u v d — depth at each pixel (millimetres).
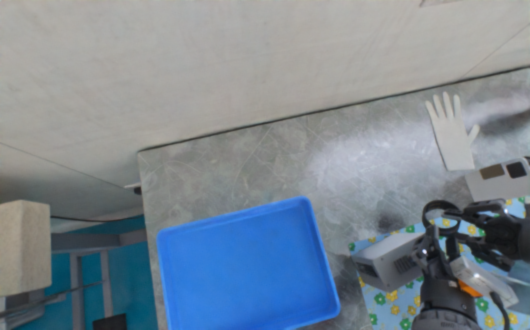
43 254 583
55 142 566
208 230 639
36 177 714
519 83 782
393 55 566
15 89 392
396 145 716
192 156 695
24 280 522
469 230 655
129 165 799
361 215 661
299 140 714
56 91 419
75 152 633
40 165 652
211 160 693
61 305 1246
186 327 578
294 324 555
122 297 1263
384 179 689
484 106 757
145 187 669
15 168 633
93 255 1314
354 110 743
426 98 760
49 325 1221
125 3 308
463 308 380
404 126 733
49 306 1243
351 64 561
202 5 338
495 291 376
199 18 356
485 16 509
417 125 735
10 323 1047
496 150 719
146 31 354
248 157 697
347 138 719
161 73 442
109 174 829
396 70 635
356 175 690
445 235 530
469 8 474
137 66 412
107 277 1169
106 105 487
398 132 728
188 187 671
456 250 489
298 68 529
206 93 534
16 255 525
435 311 383
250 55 456
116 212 1356
